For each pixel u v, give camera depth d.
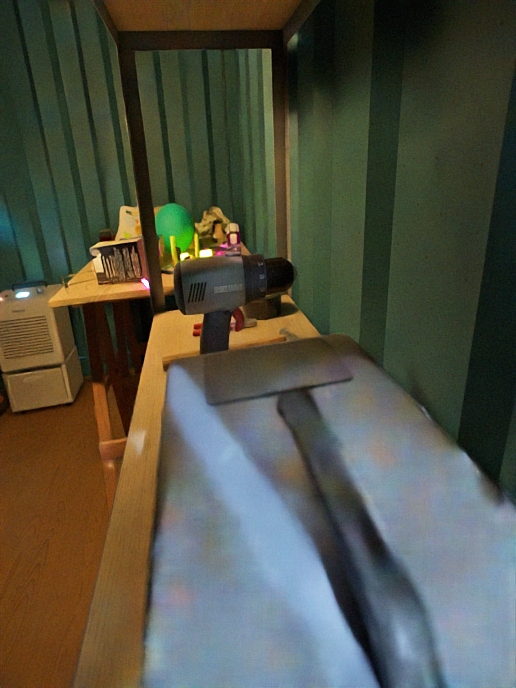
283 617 0.143
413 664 0.117
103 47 1.927
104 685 0.292
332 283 0.899
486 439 0.422
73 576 1.194
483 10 0.348
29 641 1.034
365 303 0.668
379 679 0.124
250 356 0.339
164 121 2.097
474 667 0.126
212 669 0.130
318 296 0.943
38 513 1.431
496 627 0.136
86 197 2.141
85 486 1.542
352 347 0.347
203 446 0.236
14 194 2.032
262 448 0.231
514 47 0.320
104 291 1.150
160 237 1.350
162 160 2.133
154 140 2.094
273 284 0.529
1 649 1.021
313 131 0.832
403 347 0.606
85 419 1.975
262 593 0.152
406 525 0.176
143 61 1.971
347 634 0.137
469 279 0.398
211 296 0.506
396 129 0.561
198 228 1.877
